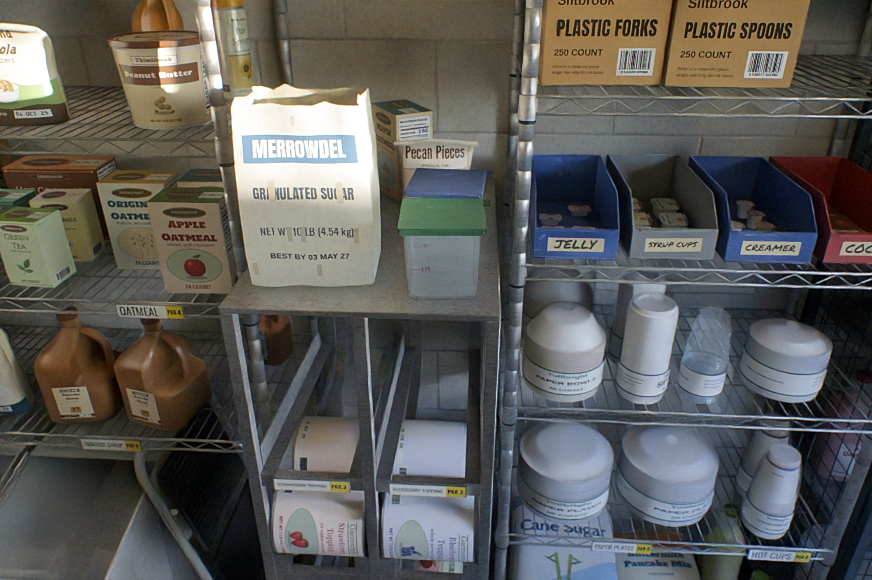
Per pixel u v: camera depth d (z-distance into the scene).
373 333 1.813
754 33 1.054
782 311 1.704
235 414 1.975
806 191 1.205
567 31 1.078
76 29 1.489
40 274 1.316
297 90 1.057
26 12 1.479
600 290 1.708
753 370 1.362
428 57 1.469
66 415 1.456
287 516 1.244
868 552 1.482
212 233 1.243
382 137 1.431
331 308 1.022
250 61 1.377
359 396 1.088
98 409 1.459
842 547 1.488
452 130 1.540
